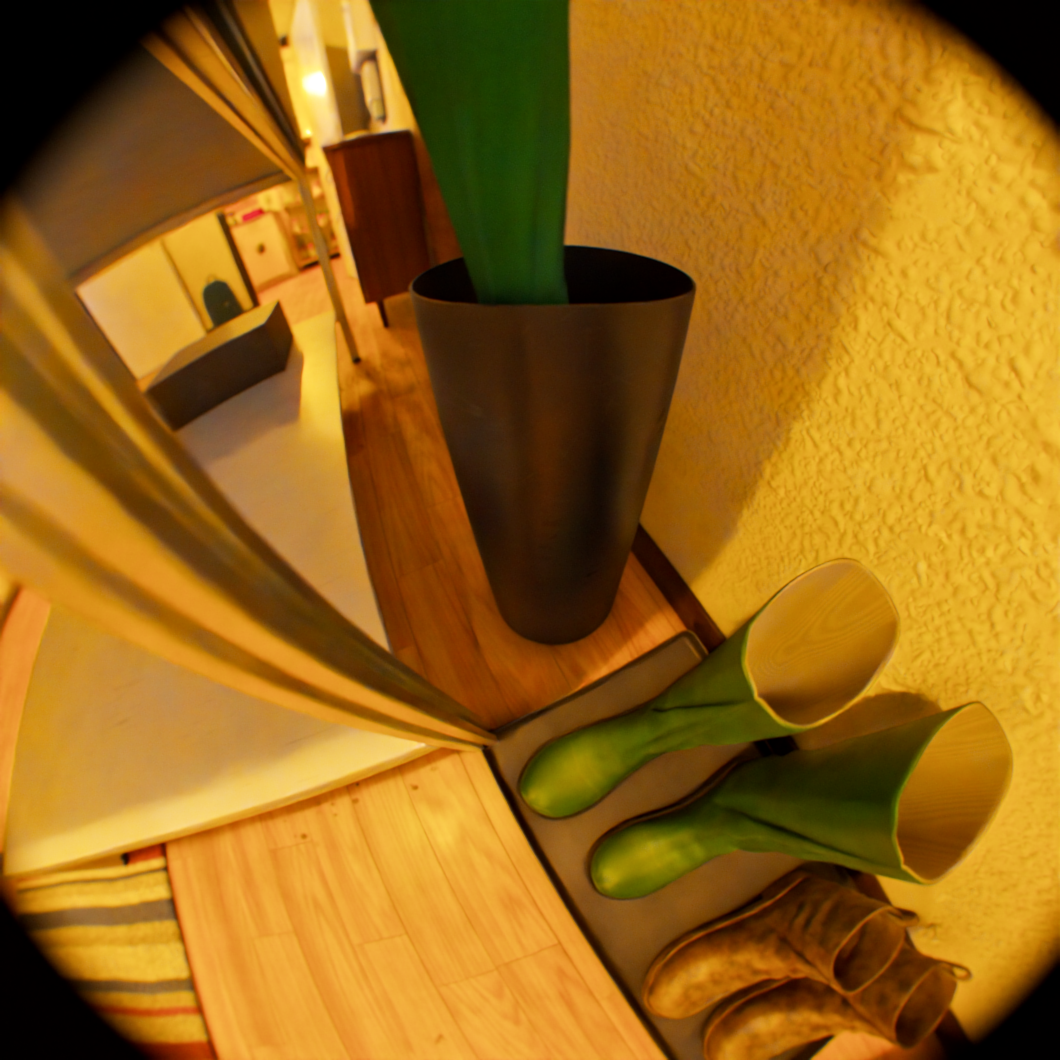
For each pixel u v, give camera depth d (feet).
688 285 0.666
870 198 0.355
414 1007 0.710
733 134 0.488
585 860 1.180
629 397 0.666
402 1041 0.592
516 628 1.746
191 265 4.734
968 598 0.495
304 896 0.961
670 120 0.583
